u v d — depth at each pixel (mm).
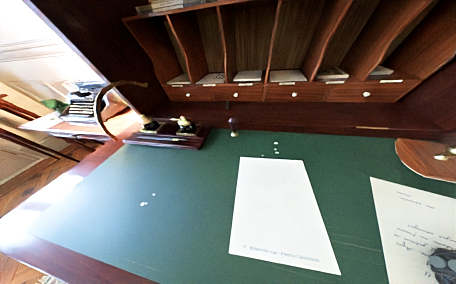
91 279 166
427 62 339
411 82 355
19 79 1032
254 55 523
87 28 302
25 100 1241
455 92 299
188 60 441
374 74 400
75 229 213
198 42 486
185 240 188
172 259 173
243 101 524
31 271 690
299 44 465
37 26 636
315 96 444
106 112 635
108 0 332
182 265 168
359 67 389
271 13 410
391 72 387
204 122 430
